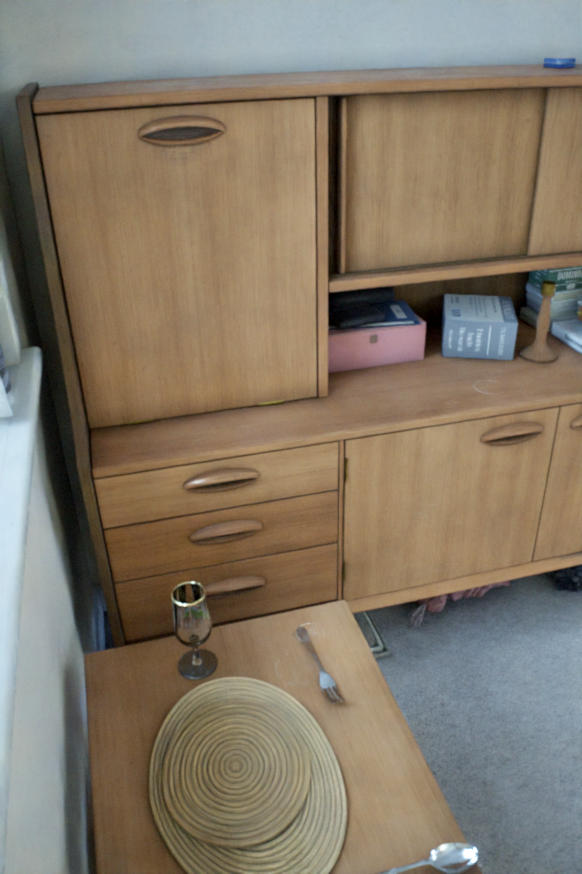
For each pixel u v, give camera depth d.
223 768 0.952
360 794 0.932
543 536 1.583
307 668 1.119
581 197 1.388
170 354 1.308
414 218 1.338
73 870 0.922
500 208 1.371
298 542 1.416
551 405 1.405
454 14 1.435
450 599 1.936
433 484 1.431
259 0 1.339
